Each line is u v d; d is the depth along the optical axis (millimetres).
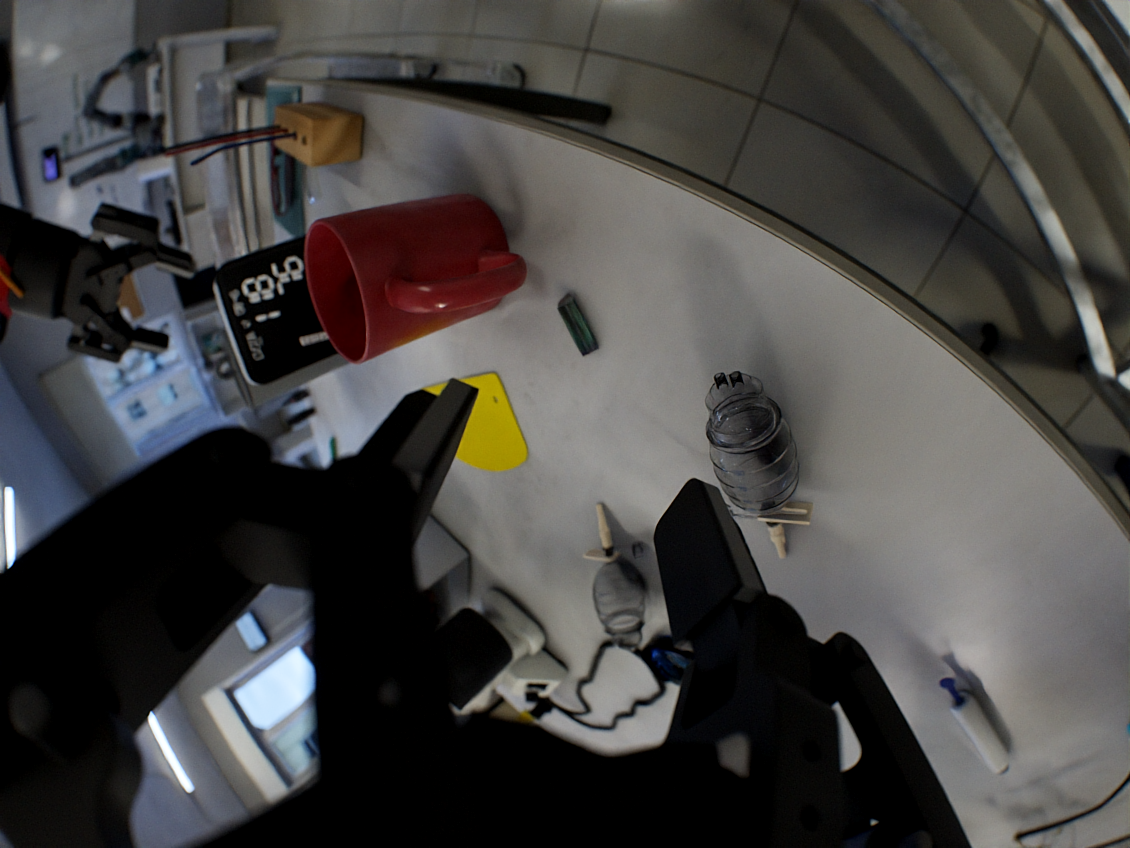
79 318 189
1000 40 306
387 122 253
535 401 284
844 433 164
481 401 322
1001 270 511
